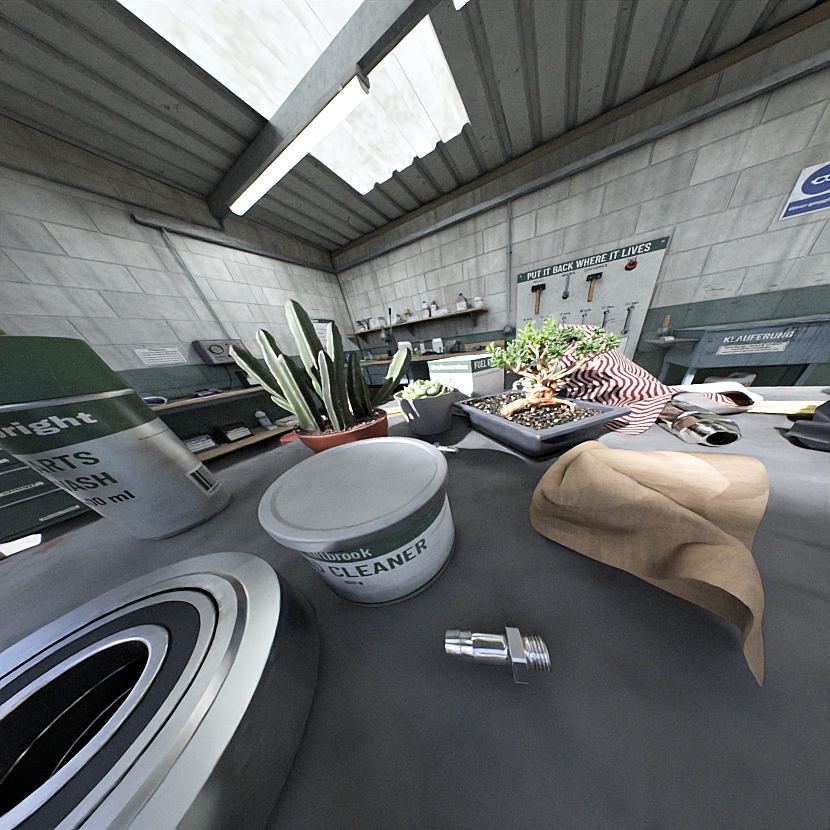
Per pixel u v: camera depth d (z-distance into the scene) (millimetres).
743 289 1528
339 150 1537
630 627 93
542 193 1718
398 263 2499
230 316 2056
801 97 1135
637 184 1499
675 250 1572
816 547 115
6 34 910
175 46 982
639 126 1383
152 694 62
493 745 70
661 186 1461
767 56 1121
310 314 2704
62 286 1357
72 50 968
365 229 2412
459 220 2022
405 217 2230
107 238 1469
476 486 197
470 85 1215
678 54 1159
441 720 76
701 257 1537
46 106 1159
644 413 270
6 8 849
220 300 1984
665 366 1873
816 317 1243
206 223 1857
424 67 1124
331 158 1566
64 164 1321
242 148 1445
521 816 59
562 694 78
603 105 1389
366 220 2294
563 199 1688
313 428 194
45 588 146
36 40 943
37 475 1126
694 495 110
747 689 75
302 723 75
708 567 81
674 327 1776
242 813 55
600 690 78
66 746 70
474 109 1334
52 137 1282
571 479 109
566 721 73
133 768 50
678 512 98
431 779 66
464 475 215
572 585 111
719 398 287
